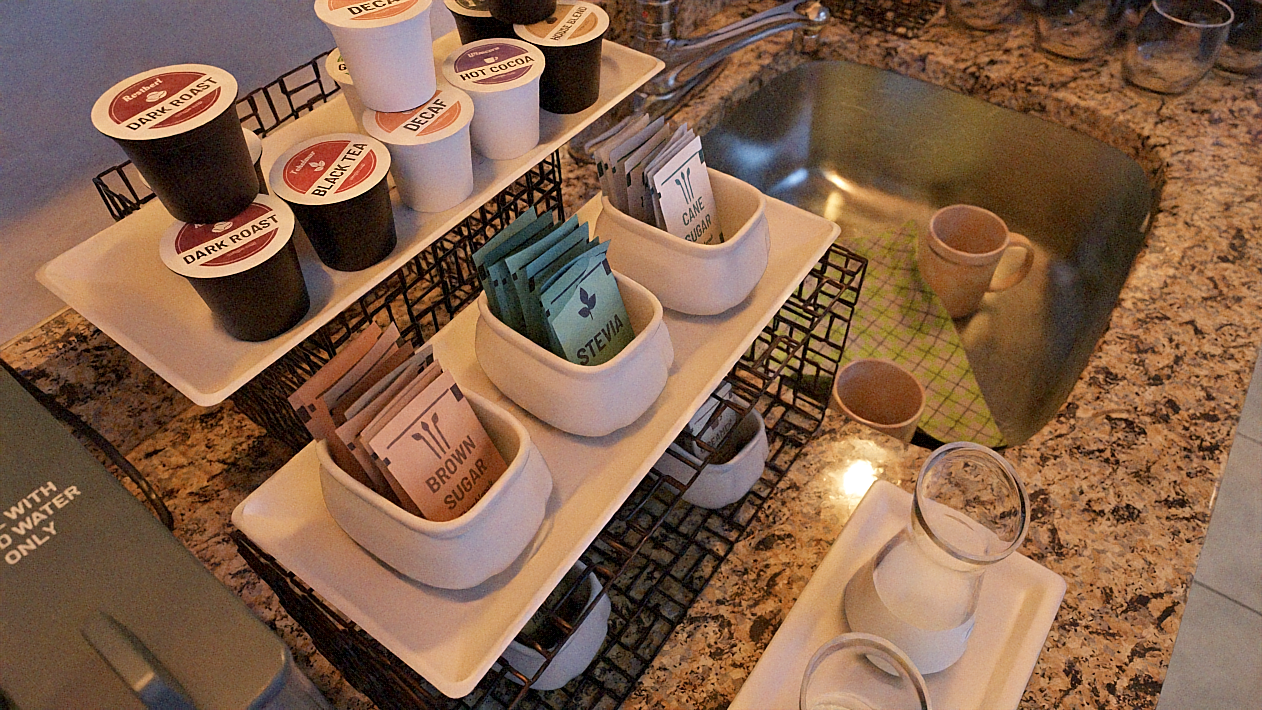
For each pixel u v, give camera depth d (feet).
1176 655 4.499
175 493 1.765
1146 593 1.593
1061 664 1.504
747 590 1.605
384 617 0.997
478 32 1.465
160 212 1.260
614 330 1.188
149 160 0.973
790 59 3.029
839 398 2.337
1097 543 1.664
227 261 1.014
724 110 2.830
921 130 3.141
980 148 3.045
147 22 1.555
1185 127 2.628
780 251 1.468
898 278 3.077
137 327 1.120
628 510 1.726
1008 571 1.592
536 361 1.126
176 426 1.883
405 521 0.938
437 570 0.974
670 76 2.552
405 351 1.006
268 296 1.068
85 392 1.681
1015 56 2.929
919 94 3.060
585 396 1.109
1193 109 2.695
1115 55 2.927
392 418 0.949
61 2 1.424
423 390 0.973
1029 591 1.572
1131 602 1.581
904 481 1.766
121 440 1.803
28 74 1.431
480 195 1.316
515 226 1.162
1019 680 1.439
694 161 1.308
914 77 3.021
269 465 1.810
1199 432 1.843
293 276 1.095
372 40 1.128
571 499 1.133
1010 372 2.800
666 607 1.584
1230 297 2.122
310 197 1.097
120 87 1.006
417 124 1.209
